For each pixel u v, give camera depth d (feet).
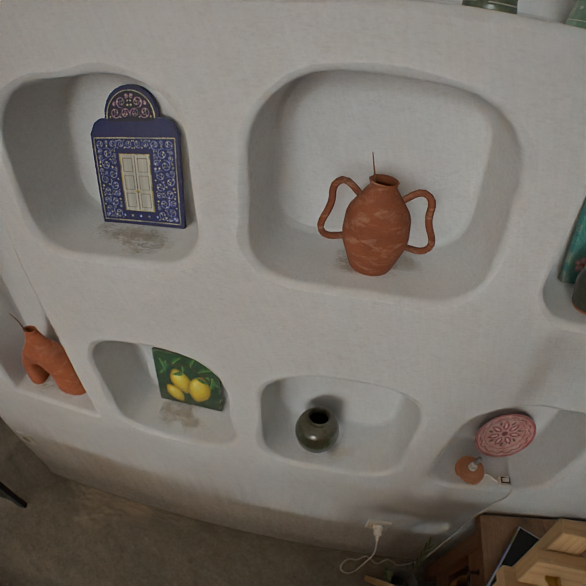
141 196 2.377
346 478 3.468
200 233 1.973
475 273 1.928
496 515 3.583
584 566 1.053
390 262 2.032
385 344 2.224
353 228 1.947
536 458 3.280
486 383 2.284
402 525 4.116
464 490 3.281
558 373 2.109
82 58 1.442
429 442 2.820
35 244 2.249
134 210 2.443
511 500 3.304
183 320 2.425
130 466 4.494
